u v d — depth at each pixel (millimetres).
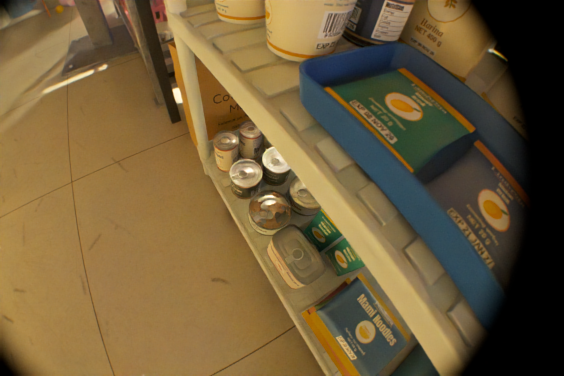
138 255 492
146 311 430
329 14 148
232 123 574
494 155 129
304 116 152
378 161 107
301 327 353
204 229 527
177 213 549
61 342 383
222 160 484
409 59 169
